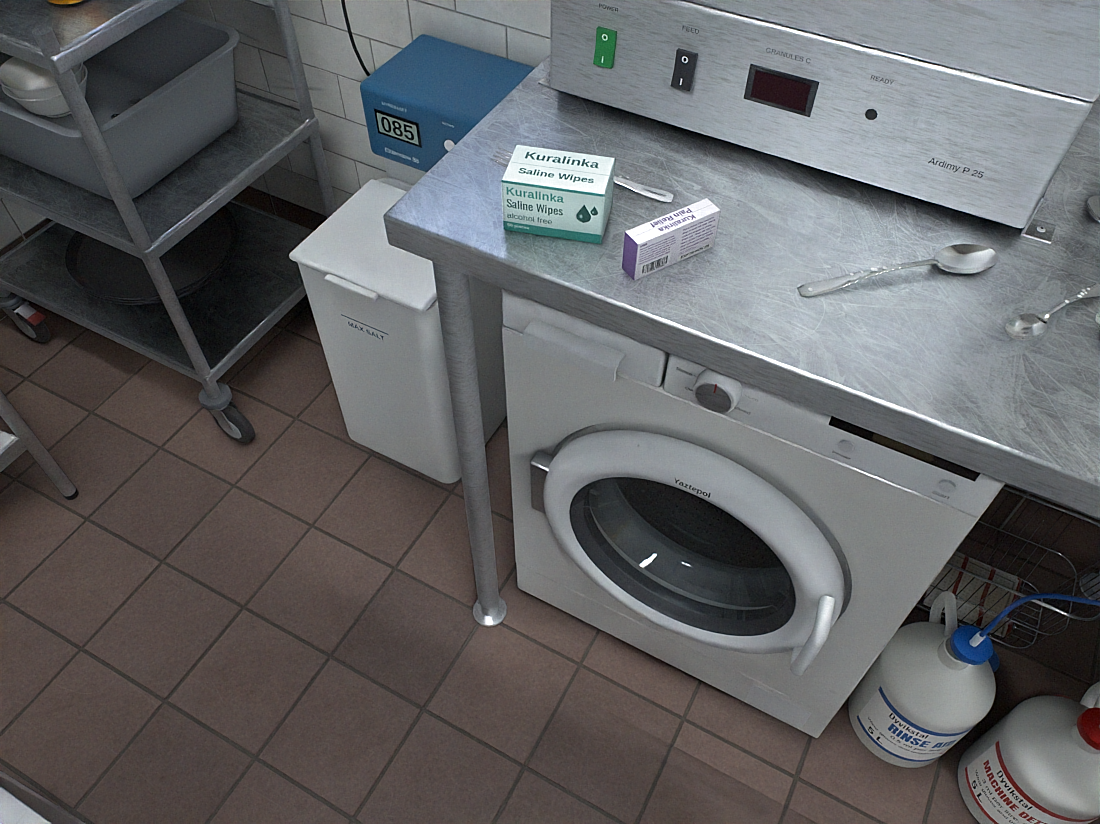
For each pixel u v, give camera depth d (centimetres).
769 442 98.7
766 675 138.4
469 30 150.9
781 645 119.8
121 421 189.1
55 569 166.9
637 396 104.5
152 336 177.4
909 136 82.9
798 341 77.1
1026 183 80.7
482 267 85.8
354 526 173.0
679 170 92.5
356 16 161.1
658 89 92.4
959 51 75.6
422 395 157.8
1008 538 171.9
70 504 176.0
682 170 92.5
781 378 76.5
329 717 149.5
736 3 82.0
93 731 148.0
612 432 110.3
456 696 151.8
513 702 151.2
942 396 73.2
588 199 81.2
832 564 105.4
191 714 149.7
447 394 158.1
